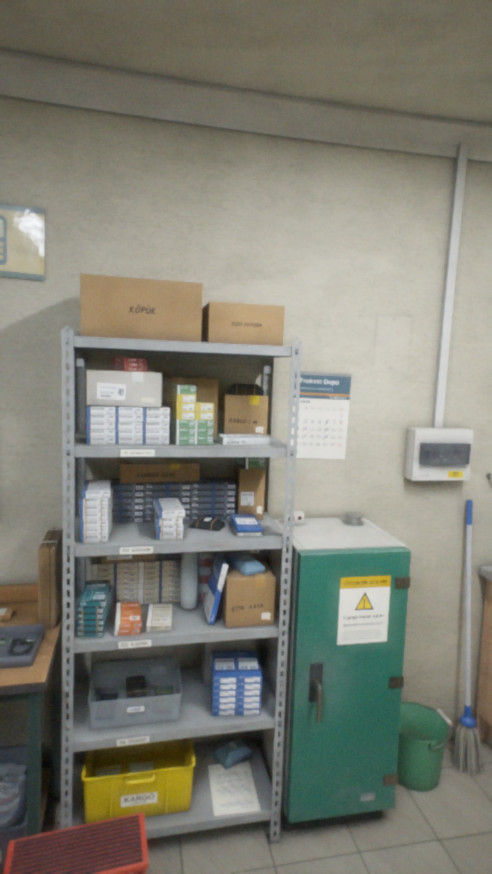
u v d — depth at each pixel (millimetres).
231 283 2180
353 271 2282
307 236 2221
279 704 2162
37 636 1876
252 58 1812
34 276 2015
